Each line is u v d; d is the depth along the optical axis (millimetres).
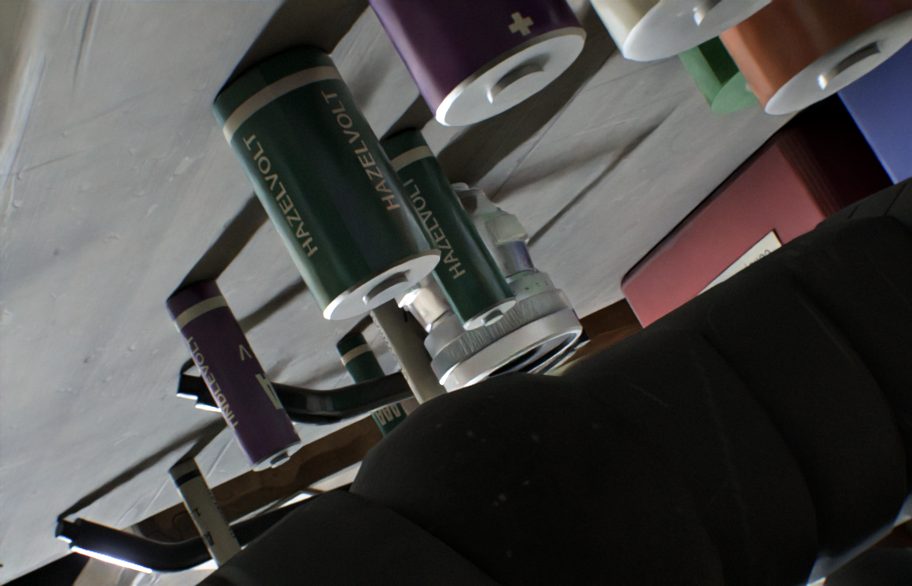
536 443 99
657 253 779
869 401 105
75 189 378
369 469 104
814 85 345
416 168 451
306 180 361
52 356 476
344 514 98
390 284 365
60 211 385
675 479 101
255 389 475
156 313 489
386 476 102
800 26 331
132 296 465
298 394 566
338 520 98
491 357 503
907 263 109
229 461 730
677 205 726
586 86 504
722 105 518
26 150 347
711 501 101
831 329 106
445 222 448
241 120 367
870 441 105
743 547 102
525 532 96
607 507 98
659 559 98
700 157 666
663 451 101
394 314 539
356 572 94
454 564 94
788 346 105
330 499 101
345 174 361
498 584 94
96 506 677
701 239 751
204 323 478
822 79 343
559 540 97
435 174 453
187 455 677
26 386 489
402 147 453
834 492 104
